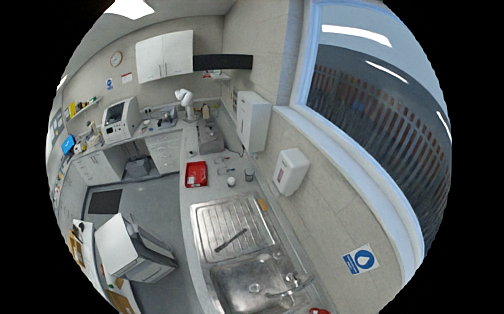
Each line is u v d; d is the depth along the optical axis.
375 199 0.262
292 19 0.392
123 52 0.959
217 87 2.039
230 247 0.680
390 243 0.167
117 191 1.626
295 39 0.472
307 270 0.543
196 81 1.847
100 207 1.253
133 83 1.395
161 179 2.035
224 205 0.899
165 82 1.650
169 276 0.947
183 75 1.702
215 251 0.639
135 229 0.645
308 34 0.422
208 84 1.952
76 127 0.986
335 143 0.461
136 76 1.353
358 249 0.282
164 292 0.746
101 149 1.195
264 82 0.748
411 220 0.144
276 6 0.399
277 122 0.711
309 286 0.474
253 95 0.806
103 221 1.111
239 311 0.442
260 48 0.685
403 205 0.195
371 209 0.252
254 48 0.755
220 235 0.732
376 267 0.178
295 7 0.341
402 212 0.193
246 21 0.743
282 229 0.784
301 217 0.623
